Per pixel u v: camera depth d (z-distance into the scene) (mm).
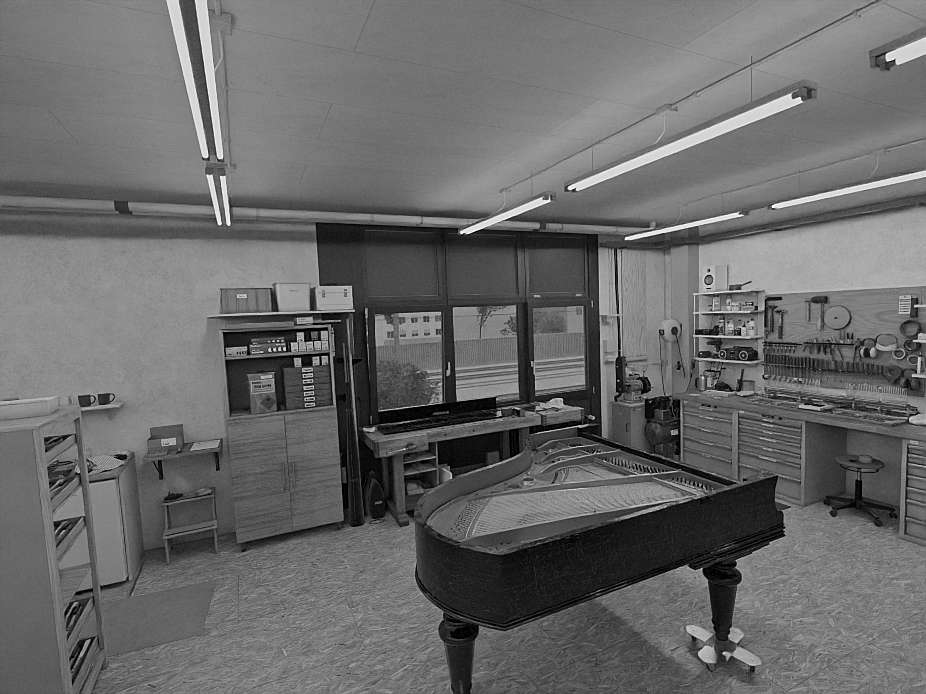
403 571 3745
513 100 2423
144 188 3692
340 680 2643
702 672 2592
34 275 3844
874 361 4604
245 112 2433
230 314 4105
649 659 2704
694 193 4626
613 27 1828
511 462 3041
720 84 2296
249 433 4121
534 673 2635
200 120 1889
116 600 3507
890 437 4550
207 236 4347
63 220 3902
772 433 4820
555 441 3669
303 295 4373
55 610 2219
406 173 3587
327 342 4388
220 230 4389
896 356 4446
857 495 4390
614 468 3096
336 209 4669
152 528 4290
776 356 5411
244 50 1879
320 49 1894
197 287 4335
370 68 2054
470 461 5656
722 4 1715
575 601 2026
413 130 2761
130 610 3376
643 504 2411
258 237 4527
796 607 3107
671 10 1737
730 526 2436
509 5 1671
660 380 6875
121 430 4150
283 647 2930
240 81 2118
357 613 3237
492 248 5644
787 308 5300
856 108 2710
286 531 4296
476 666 2706
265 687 2615
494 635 2959
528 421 5125
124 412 4152
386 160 3270
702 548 2354
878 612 3024
